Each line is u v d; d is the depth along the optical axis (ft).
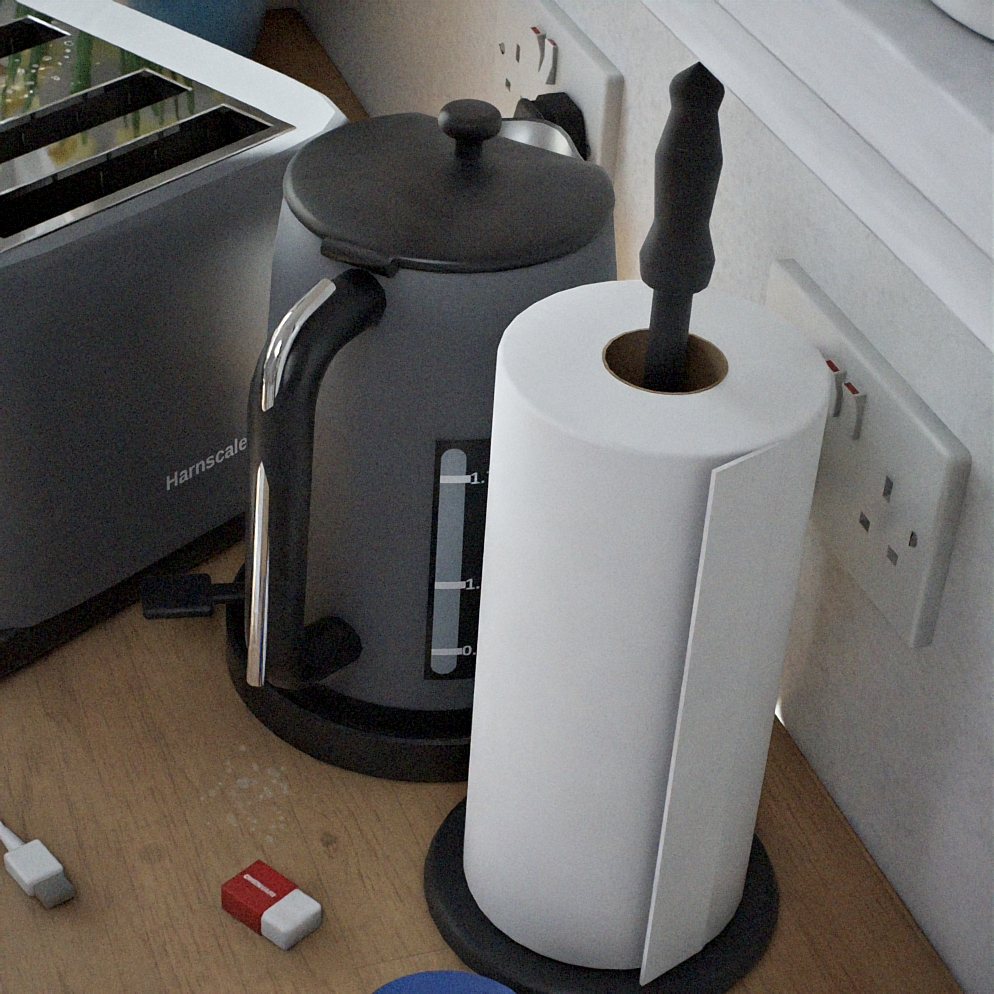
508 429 2.259
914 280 2.525
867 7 1.172
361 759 2.866
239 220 2.965
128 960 2.590
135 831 2.771
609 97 3.266
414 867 2.752
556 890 2.514
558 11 3.442
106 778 2.849
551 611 2.304
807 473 2.266
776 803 2.892
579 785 2.413
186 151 3.111
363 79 4.592
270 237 3.019
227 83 3.196
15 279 2.714
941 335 2.485
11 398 2.760
